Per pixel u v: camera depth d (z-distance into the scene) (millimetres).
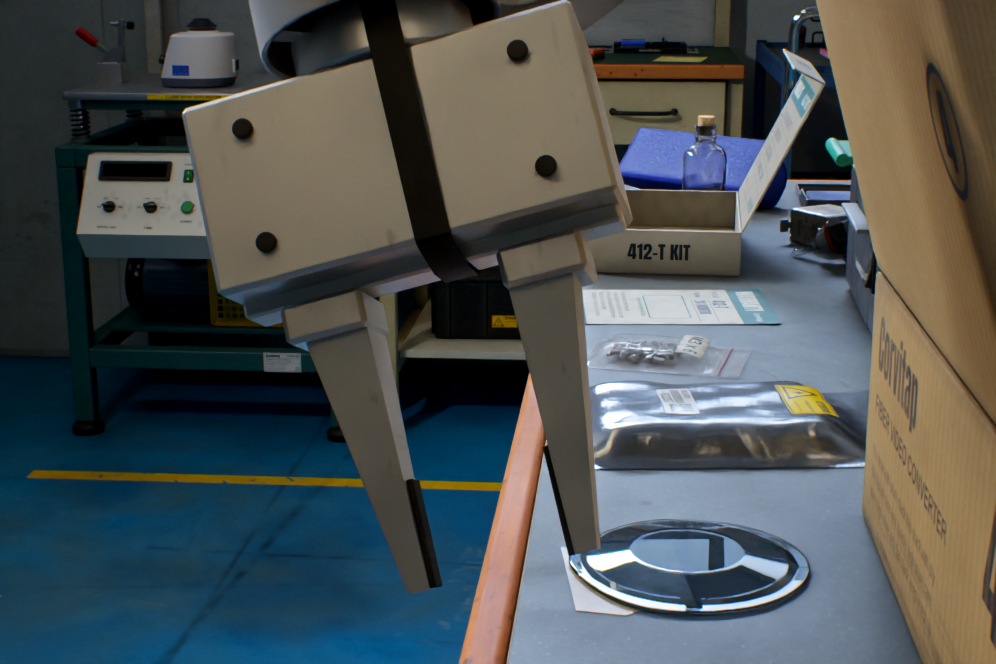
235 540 2881
